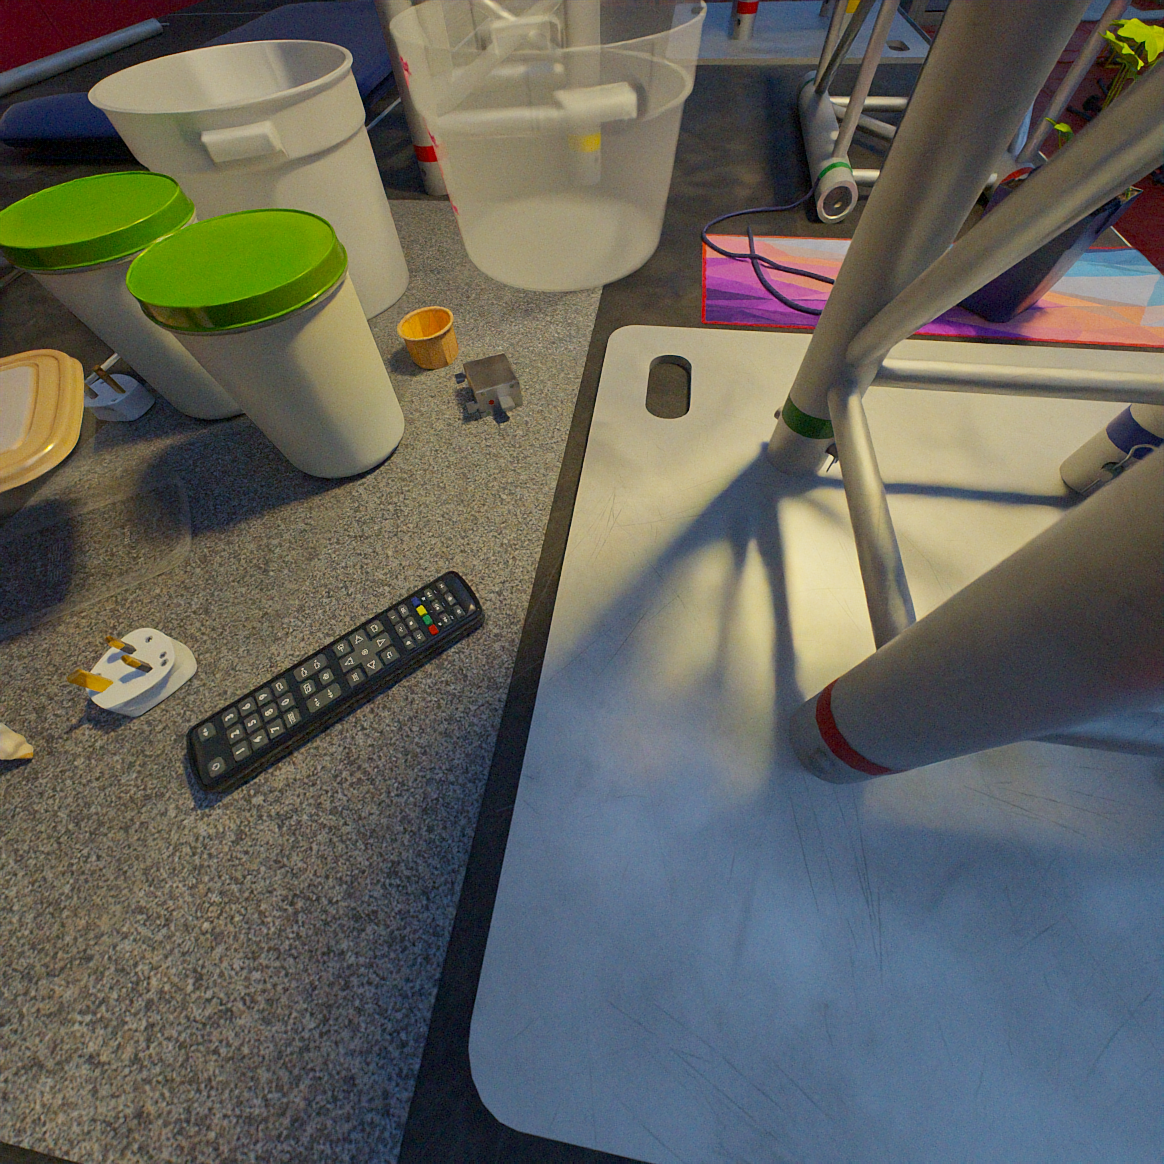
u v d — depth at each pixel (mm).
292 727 283
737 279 574
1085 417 415
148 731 302
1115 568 102
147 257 304
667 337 500
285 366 311
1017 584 127
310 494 407
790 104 912
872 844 250
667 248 623
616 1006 219
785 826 256
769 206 679
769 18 1253
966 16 184
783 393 446
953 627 150
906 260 246
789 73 1019
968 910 234
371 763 288
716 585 337
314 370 323
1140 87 122
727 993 220
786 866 246
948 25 191
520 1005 220
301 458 385
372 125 936
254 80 500
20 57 1945
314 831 269
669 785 268
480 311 553
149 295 278
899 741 189
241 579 363
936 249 242
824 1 1228
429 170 710
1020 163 615
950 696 155
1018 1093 200
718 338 496
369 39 1137
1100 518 107
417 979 233
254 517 395
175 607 351
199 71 478
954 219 231
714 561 348
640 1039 213
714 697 294
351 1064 217
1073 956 223
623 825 258
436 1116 209
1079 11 175
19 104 820
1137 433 326
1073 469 370
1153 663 104
